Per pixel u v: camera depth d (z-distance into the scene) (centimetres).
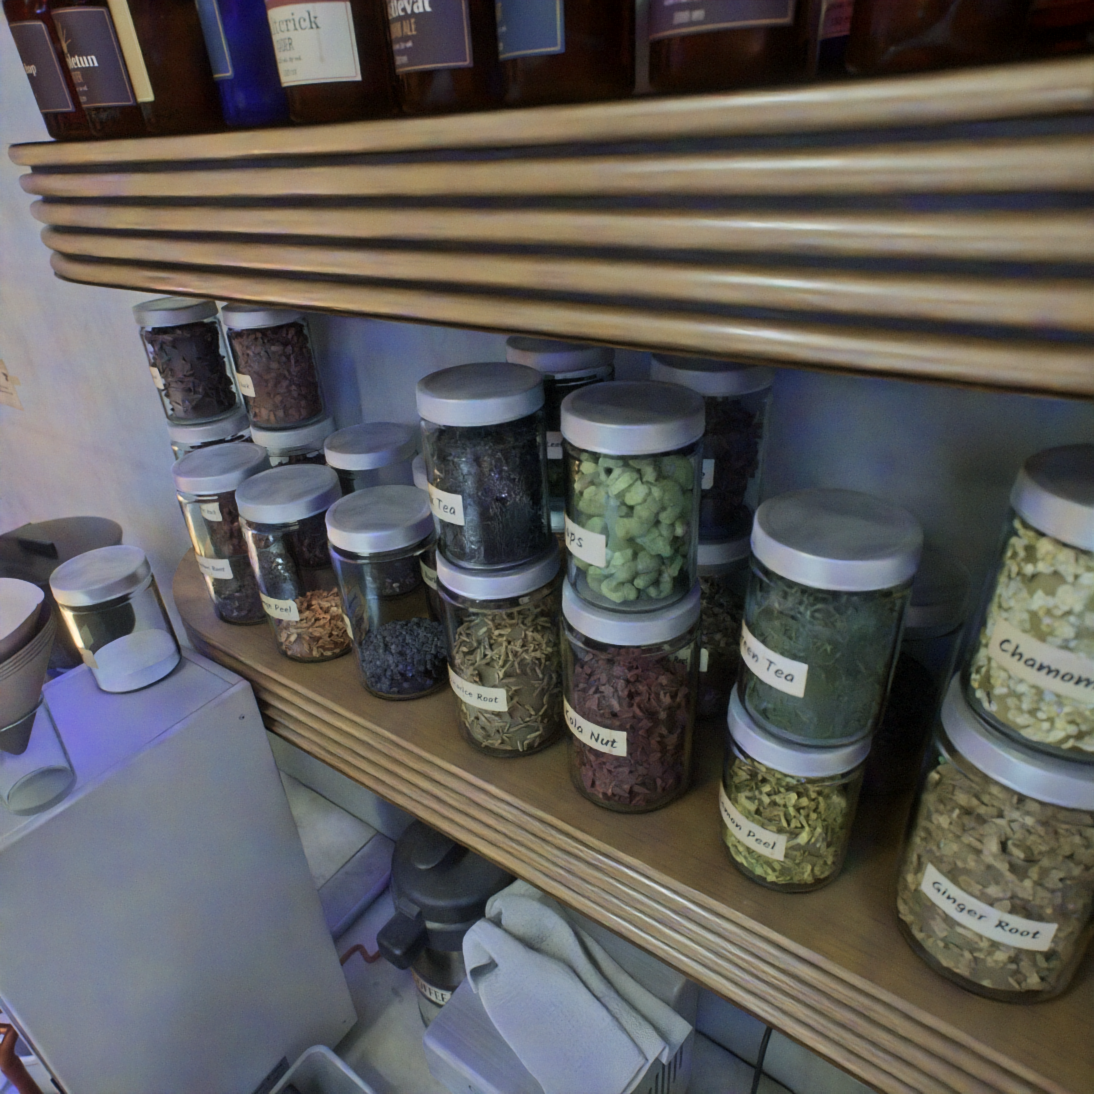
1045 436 47.7
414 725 63.5
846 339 28.5
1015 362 25.6
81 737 68.4
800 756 41.7
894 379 28.1
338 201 41.7
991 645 34.7
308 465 70.4
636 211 31.4
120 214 52.6
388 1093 97.6
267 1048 89.5
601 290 33.6
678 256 31.9
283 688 72.4
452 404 45.3
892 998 42.5
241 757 75.2
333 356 84.4
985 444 49.9
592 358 54.0
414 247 40.1
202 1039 80.4
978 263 25.9
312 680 69.6
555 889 58.9
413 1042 102.8
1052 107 22.4
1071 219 23.3
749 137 28.3
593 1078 70.6
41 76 58.5
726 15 29.1
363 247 41.9
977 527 52.5
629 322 33.4
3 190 110.9
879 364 28.1
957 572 48.3
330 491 65.7
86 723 70.0
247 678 77.2
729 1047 99.7
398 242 40.5
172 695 72.9
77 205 56.3
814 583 36.4
